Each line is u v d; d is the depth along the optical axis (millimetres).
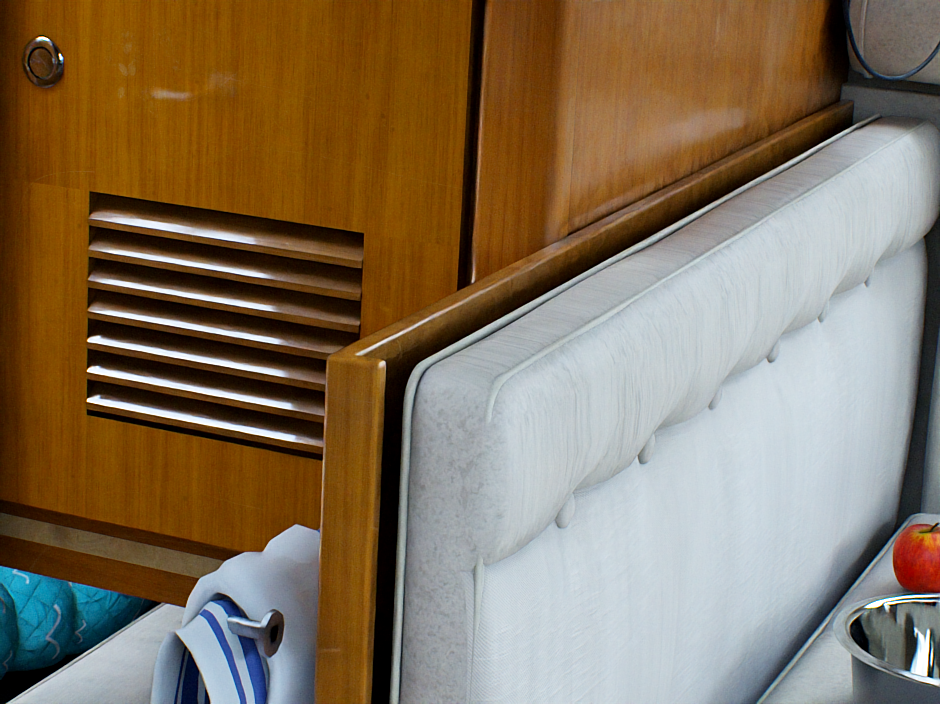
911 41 2497
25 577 2684
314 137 1919
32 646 2649
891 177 2357
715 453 1928
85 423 2068
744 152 2277
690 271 1830
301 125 1922
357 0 1878
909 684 1916
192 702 1581
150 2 1954
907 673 1906
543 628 1592
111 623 2731
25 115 2026
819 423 2200
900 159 2411
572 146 1858
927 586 2294
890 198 2346
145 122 1980
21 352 2079
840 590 2448
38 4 1998
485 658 1531
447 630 1534
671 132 2099
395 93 1882
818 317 2260
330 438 1516
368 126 1897
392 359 1565
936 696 1907
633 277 1773
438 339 1632
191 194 1977
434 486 1514
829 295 2187
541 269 1797
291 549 1625
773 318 2000
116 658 2356
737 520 1980
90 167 2011
